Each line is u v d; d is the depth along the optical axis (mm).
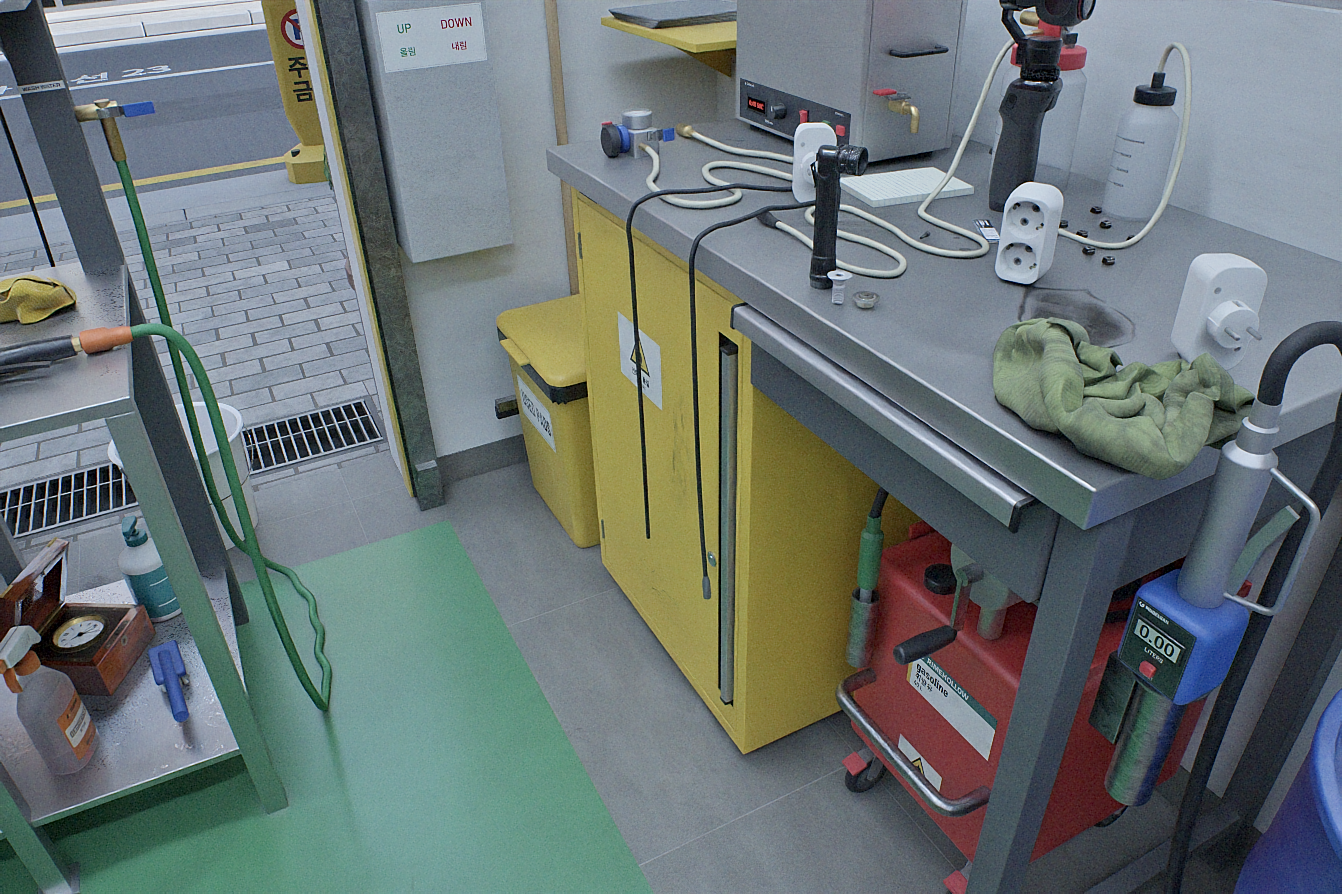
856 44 1258
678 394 1381
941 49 1276
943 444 814
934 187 1249
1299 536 728
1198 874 1375
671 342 1354
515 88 1931
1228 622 716
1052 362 720
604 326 1579
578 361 1839
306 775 1573
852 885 1383
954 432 799
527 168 2025
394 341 1979
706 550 1447
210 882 1405
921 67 1308
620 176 1356
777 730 1555
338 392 2715
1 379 1155
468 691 1728
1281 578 747
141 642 1604
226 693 1363
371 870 1421
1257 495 667
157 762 1409
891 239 1114
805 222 1171
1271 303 942
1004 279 992
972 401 788
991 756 1168
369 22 1630
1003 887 977
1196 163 1164
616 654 1801
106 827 1489
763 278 1022
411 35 1657
